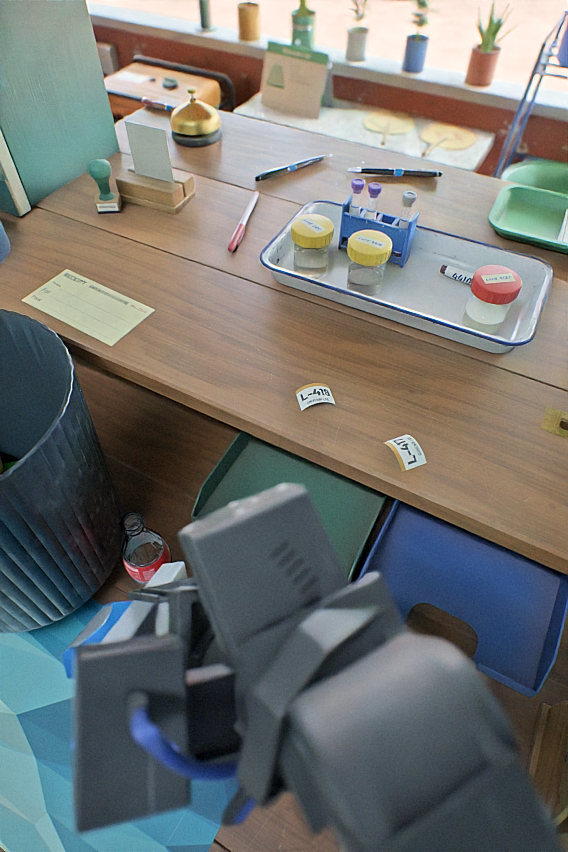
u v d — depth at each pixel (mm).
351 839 159
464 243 640
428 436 497
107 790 214
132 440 824
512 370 550
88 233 699
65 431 466
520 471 473
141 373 548
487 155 2287
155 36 2626
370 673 179
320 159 815
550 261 667
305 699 179
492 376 544
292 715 182
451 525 721
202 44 2539
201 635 325
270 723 193
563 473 472
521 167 1873
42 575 531
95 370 915
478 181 788
